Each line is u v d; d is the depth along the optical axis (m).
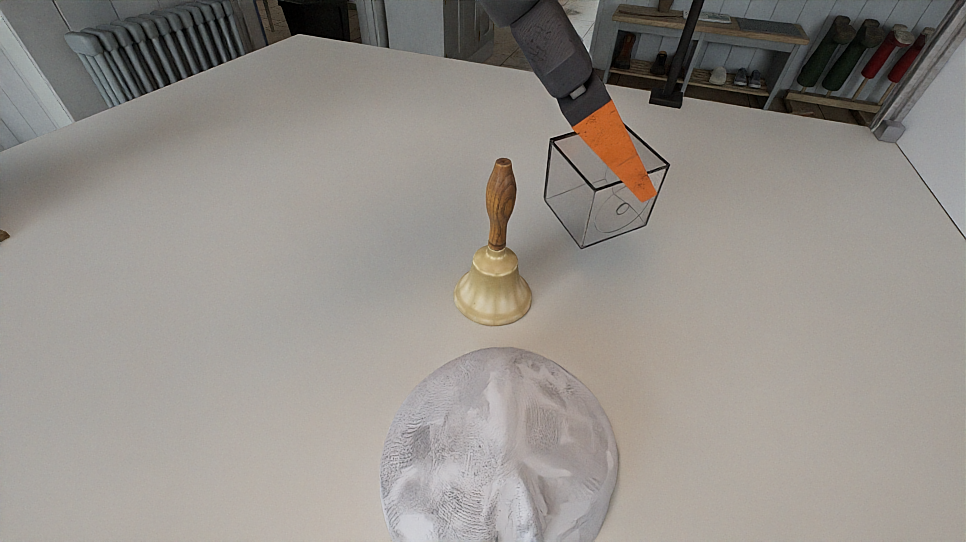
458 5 2.698
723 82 2.806
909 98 0.710
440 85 0.856
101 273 0.447
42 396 0.345
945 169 0.605
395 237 0.505
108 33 1.238
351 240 0.499
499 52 3.540
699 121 0.770
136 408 0.340
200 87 0.810
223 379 0.362
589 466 0.274
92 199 0.541
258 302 0.425
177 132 0.677
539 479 0.251
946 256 0.512
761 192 0.603
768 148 0.702
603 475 0.280
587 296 0.445
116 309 0.413
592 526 0.279
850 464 0.326
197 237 0.494
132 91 1.342
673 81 0.800
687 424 0.345
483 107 0.785
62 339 0.386
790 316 0.434
